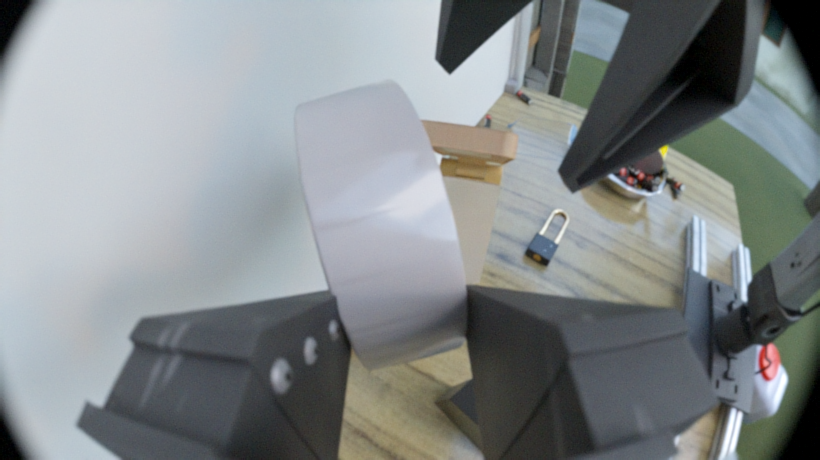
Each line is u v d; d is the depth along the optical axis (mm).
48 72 76
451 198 352
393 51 318
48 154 95
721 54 54
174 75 148
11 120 66
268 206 270
